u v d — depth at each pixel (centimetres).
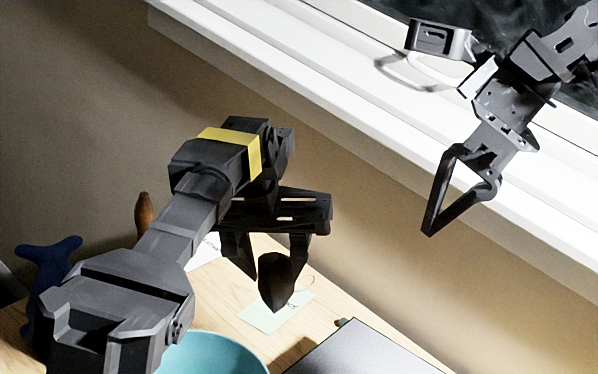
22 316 131.8
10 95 205.7
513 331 122.5
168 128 164.9
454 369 132.9
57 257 128.0
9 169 219.0
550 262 112.7
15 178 218.2
